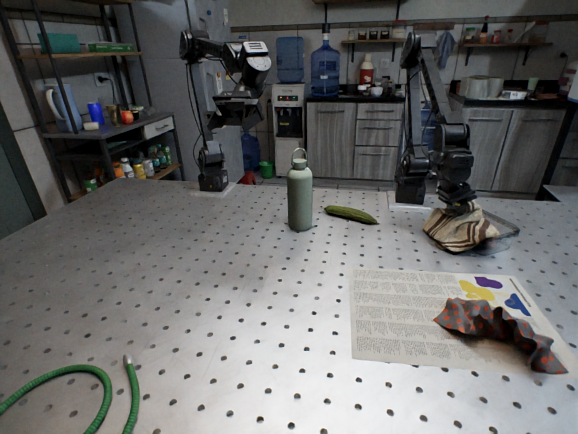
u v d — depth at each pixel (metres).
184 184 1.447
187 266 0.893
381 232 1.032
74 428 0.510
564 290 0.770
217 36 2.275
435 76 0.961
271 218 1.136
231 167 2.705
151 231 1.073
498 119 2.579
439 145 0.871
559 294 0.758
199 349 0.643
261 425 0.509
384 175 3.120
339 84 3.278
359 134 2.993
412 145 1.109
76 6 1.884
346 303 0.749
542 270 0.840
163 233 1.059
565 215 1.105
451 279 0.816
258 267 0.882
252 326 0.694
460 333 0.662
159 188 1.412
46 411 0.536
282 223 1.101
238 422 0.514
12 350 0.649
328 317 0.712
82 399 0.554
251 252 0.948
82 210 1.231
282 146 3.309
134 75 2.248
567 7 2.636
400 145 3.175
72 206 1.266
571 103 2.294
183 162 2.485
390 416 0.529
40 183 1.758
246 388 0.566
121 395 0.559
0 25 1.503
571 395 0.539
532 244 0.950
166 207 1.237
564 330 0.662
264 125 3.637
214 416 0.524
